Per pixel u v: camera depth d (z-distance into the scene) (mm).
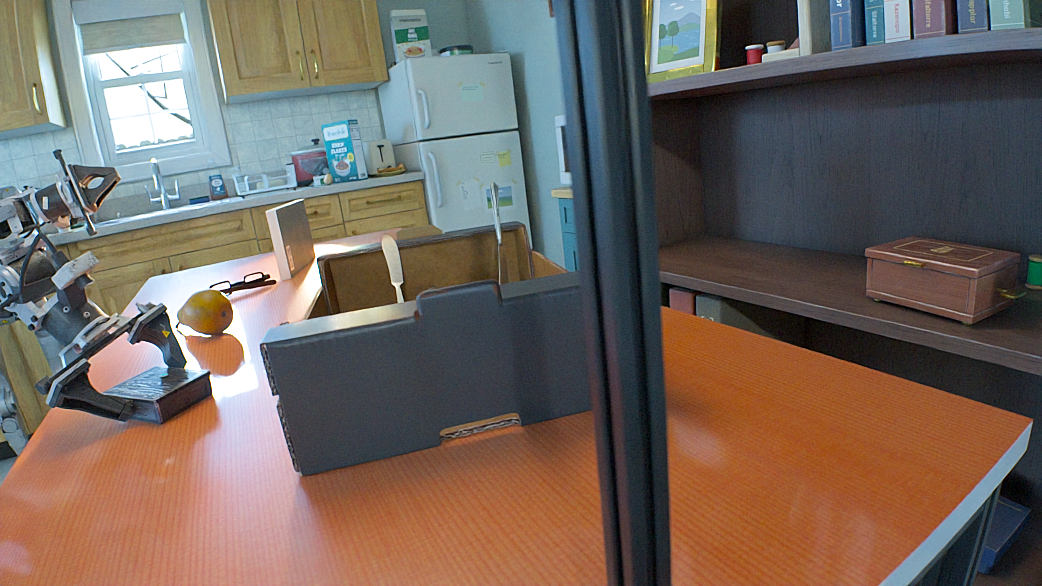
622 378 177
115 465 460
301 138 2958
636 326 181
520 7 2759
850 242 872
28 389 2033
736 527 309
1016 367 477
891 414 393
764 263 886
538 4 2616
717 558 288
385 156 2803
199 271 1448
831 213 891
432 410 430
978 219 688
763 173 992
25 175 2340
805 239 947
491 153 2847
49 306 526
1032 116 594
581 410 462
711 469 366
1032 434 668
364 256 775
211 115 2713
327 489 398
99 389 653
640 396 188
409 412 426
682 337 596
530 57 2793
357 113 3081
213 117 2719
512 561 308
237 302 1028
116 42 2459
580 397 459
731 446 388
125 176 2564
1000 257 542
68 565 327
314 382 403
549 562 303
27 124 2082
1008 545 572
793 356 514
